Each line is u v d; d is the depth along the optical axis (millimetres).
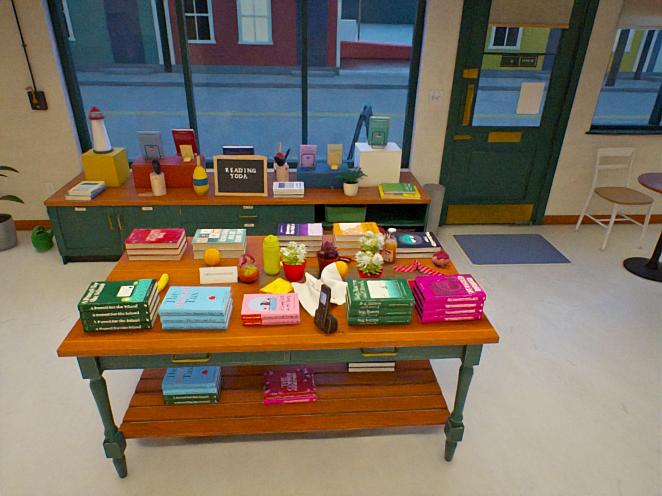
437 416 2079
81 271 3531
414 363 2391
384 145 3804
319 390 2205
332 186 3713
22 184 3962
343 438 2201
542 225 4510
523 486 1997
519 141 4116
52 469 2019
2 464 2035
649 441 2225
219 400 2135
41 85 3611
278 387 2132
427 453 2136
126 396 2407
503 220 4477
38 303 3140
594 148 4201
